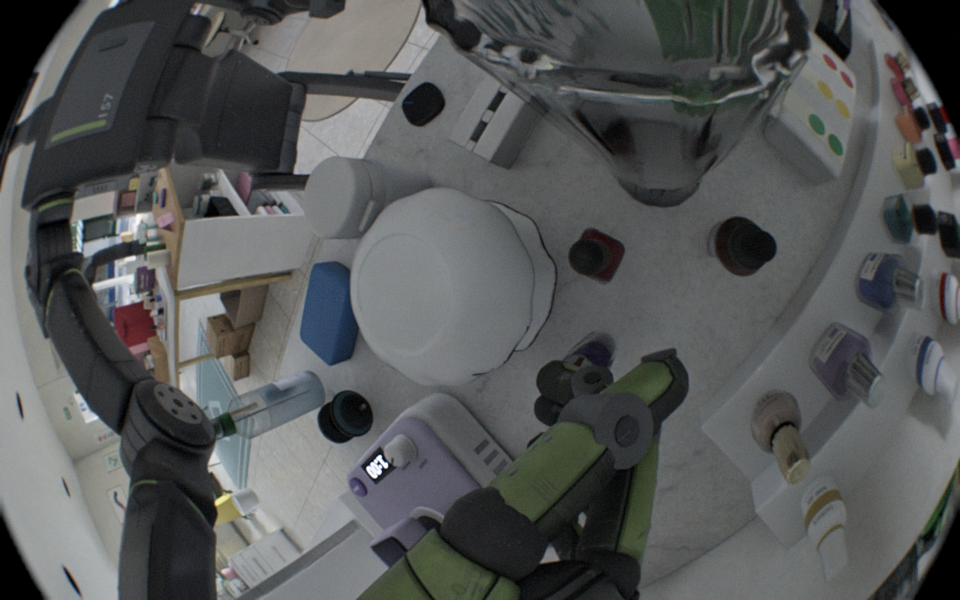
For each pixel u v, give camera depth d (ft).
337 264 1.105
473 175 0.867
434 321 0.554
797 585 0.310
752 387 0.570
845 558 0.177
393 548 0.862
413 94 0.862
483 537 0.192
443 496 0.861
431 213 0.545
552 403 0.463
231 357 6.851
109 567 4.454
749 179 0.568
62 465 4.753
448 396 0.982
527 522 0.202
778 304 0.590
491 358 0.583
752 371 0.577
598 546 0.218
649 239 0.711
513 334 0.573
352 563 1.347
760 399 0.541
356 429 1.089
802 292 0.529
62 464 4.809
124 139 0.619
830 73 0.248
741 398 0.585
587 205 0.759
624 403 0.240
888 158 0.229
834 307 0.444
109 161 0.589
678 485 0.768
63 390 6.126
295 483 7.498
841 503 0.292
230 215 4.051
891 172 0.238
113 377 0.558
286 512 8.408
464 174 0.878
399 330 0.588
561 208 0.787
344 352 1.129
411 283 0.563
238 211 4.213
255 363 7.124
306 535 8.172
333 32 4.459
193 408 0.754
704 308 0.681
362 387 1.199
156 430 0.559
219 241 3.849
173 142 0.985
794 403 0.467
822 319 0.465
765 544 0.540
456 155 0.876
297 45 4.931
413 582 0.178
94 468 8.382
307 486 7.204
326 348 1.101
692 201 0.647
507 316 0.554
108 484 8.748
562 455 0.224
